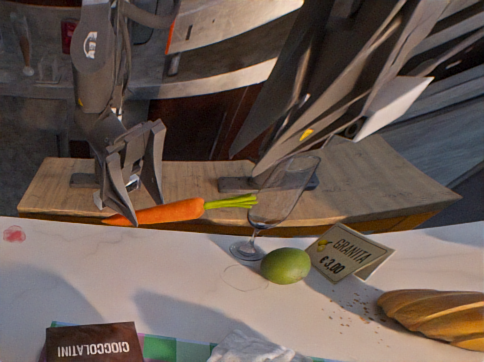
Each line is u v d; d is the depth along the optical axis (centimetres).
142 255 61.8
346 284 54.1
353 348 46.0
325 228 70.2
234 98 140.2
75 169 91.0
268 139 69.9
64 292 55.8
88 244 64.9
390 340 46.8
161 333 48.8
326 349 45.9
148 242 64.5
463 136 153.0
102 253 62.8
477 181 161.7
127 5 44.2
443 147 154.5
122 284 56.6
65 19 169.7
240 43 148.7
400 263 56.3
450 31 136.5
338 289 53.4
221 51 148.7
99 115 47.3
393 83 43.6
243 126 45.8
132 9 44.7
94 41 41.8
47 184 85.6
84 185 82.7
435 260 56.0
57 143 160.7
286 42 42.6
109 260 61.2
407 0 36.1
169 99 142.6
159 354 46.1
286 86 44.3
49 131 160.4
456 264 55.1
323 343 46.6
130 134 44.4
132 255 62.0
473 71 142.5
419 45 137.1
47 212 77.8
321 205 71.5
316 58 43.8
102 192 51.0
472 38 44.0
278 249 52.8
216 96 140.2
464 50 139.2
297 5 129.4
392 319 49.1
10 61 167.3
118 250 63.2
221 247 62.5
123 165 48.5
